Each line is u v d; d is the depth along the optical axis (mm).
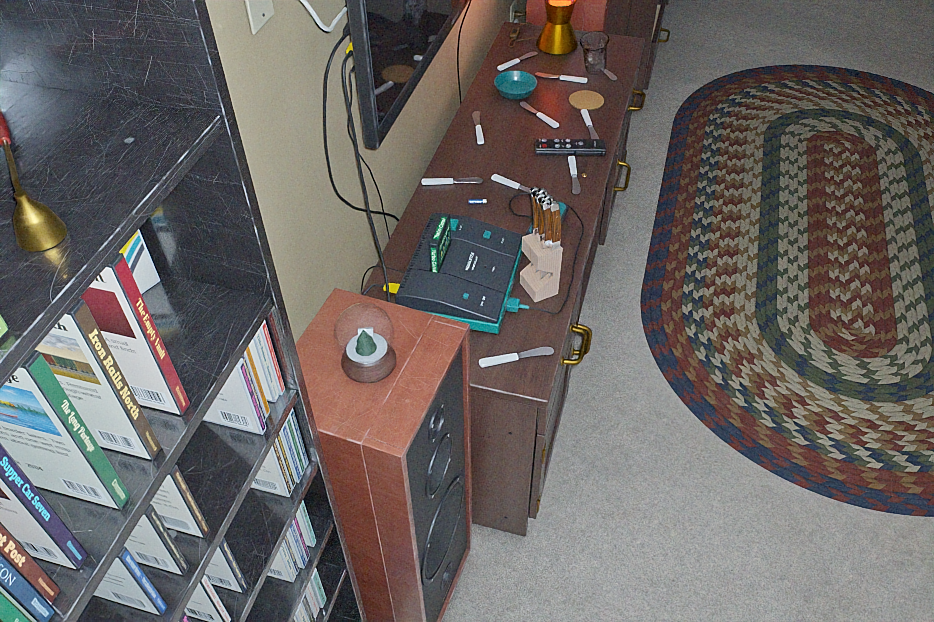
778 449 2030
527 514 1801
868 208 2689
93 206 583
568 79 2220
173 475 725
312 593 1194
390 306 1298
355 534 1345
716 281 2456
